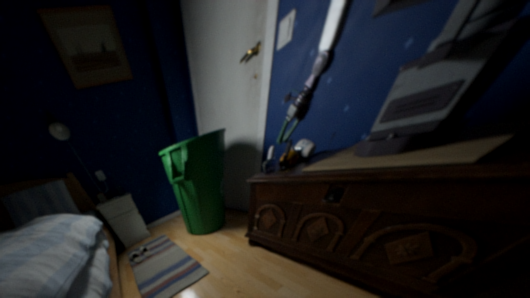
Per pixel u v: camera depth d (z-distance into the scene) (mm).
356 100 663
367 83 619
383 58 564
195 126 1620
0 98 1036
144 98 1394
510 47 312
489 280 364
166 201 2047
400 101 409
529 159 280
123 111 1371
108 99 1286
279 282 792
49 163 1315
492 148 326
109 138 1421
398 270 496
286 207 720
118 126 1408
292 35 724
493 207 318
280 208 746
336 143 782
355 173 462
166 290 985
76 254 433
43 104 1136
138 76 1301
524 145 320
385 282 535
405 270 482
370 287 640
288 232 777
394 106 421
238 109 1131
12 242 408
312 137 851
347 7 394
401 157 425
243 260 1014
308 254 739
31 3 919
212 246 1271
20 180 1284
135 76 1292
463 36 328
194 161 999
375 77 597
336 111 727
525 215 296
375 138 478
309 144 730
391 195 426
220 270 1001
